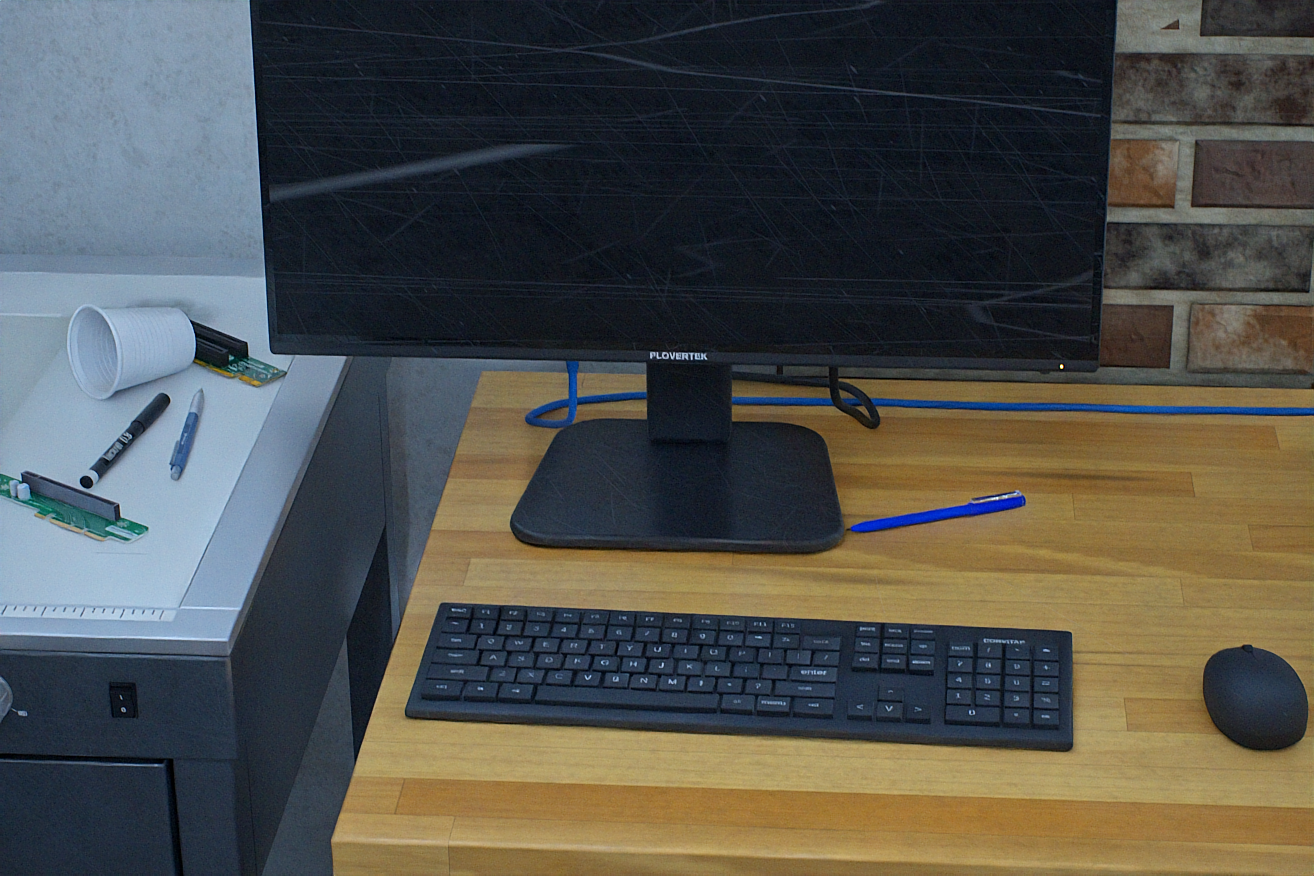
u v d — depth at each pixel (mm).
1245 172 2343
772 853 1822
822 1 2071
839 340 2161
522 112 2118
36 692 1920
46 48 2489
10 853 1976
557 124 2119
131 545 2008
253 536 2017
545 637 2028
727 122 2108
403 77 2116
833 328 2158
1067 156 2097
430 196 2147
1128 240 2375
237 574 1969
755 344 2168
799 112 2101
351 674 2567
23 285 2411
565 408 2391
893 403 2383
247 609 1946
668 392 2281
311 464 2149
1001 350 2154
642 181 2129
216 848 1966
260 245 2549
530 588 2125
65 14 2475
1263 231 2363
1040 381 2440
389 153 2137
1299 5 2283
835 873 1822
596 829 1847
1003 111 2089
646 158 2123
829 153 2110
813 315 2156
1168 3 2296
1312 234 2362
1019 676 1974
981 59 2076
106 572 1974
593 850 1830
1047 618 2076
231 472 2104
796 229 2133
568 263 2157
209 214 2541
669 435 2296
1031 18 2063
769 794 1880
